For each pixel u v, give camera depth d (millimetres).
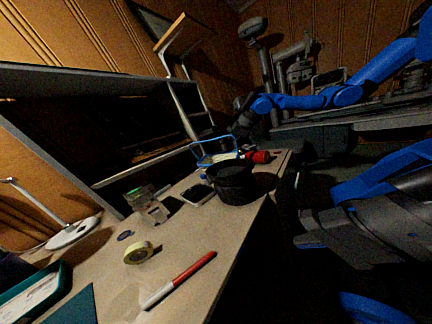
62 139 499
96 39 583
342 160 1560
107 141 510
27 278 293
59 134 494
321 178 1338
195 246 287
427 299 414
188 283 223
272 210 440
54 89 425
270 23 1572
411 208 142
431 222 129
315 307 543
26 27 442
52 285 281
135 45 709
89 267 306
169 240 321
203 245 284
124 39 668
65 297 253
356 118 1286
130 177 677
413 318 423
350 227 174
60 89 435
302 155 1815
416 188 139
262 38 1686
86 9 559
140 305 210
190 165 857
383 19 1199
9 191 412
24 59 438
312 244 220
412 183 142
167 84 609
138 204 356
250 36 1302
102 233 417
